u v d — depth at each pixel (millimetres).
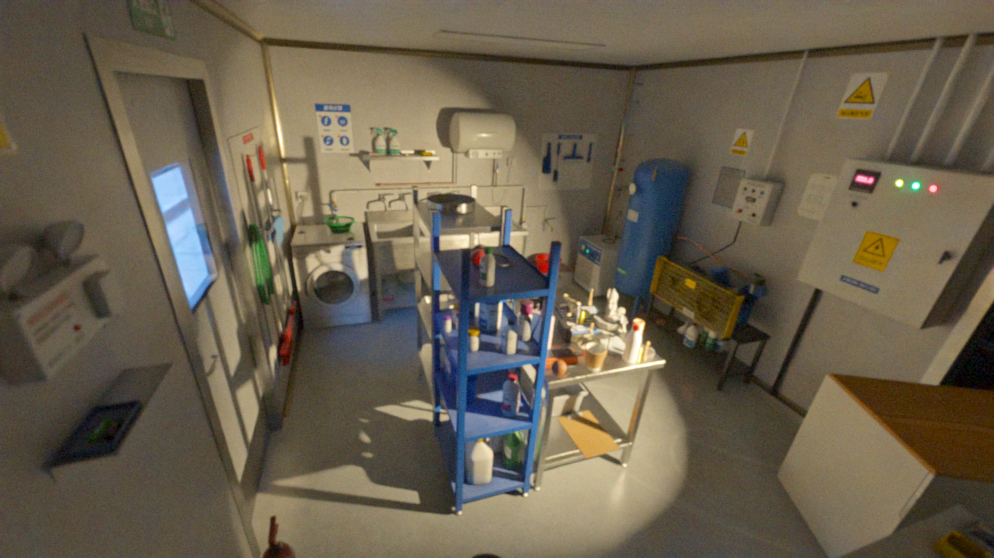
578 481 2310
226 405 1818
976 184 1869
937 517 1342
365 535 1982
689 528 2077
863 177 2270
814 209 2702
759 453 2548
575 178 4531
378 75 3527
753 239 3135
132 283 1046
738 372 3102
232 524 1582
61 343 710
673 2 1577
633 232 3694
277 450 2431
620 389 3070
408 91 3652
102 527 845
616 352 2118
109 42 1037
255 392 2302
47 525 707
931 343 2207
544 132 4207
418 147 3881
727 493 2274
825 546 1987
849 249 2374
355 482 2250
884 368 2418
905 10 1556
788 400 2987
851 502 1863
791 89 2770
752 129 3061
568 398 2441
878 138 2344
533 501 2184
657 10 1720
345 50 3376
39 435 708
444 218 2218
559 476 2336
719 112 3315
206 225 1792
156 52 1303
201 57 1751
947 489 1531
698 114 3512
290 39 3182
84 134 911
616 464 2429
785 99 2814
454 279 1717
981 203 1860
